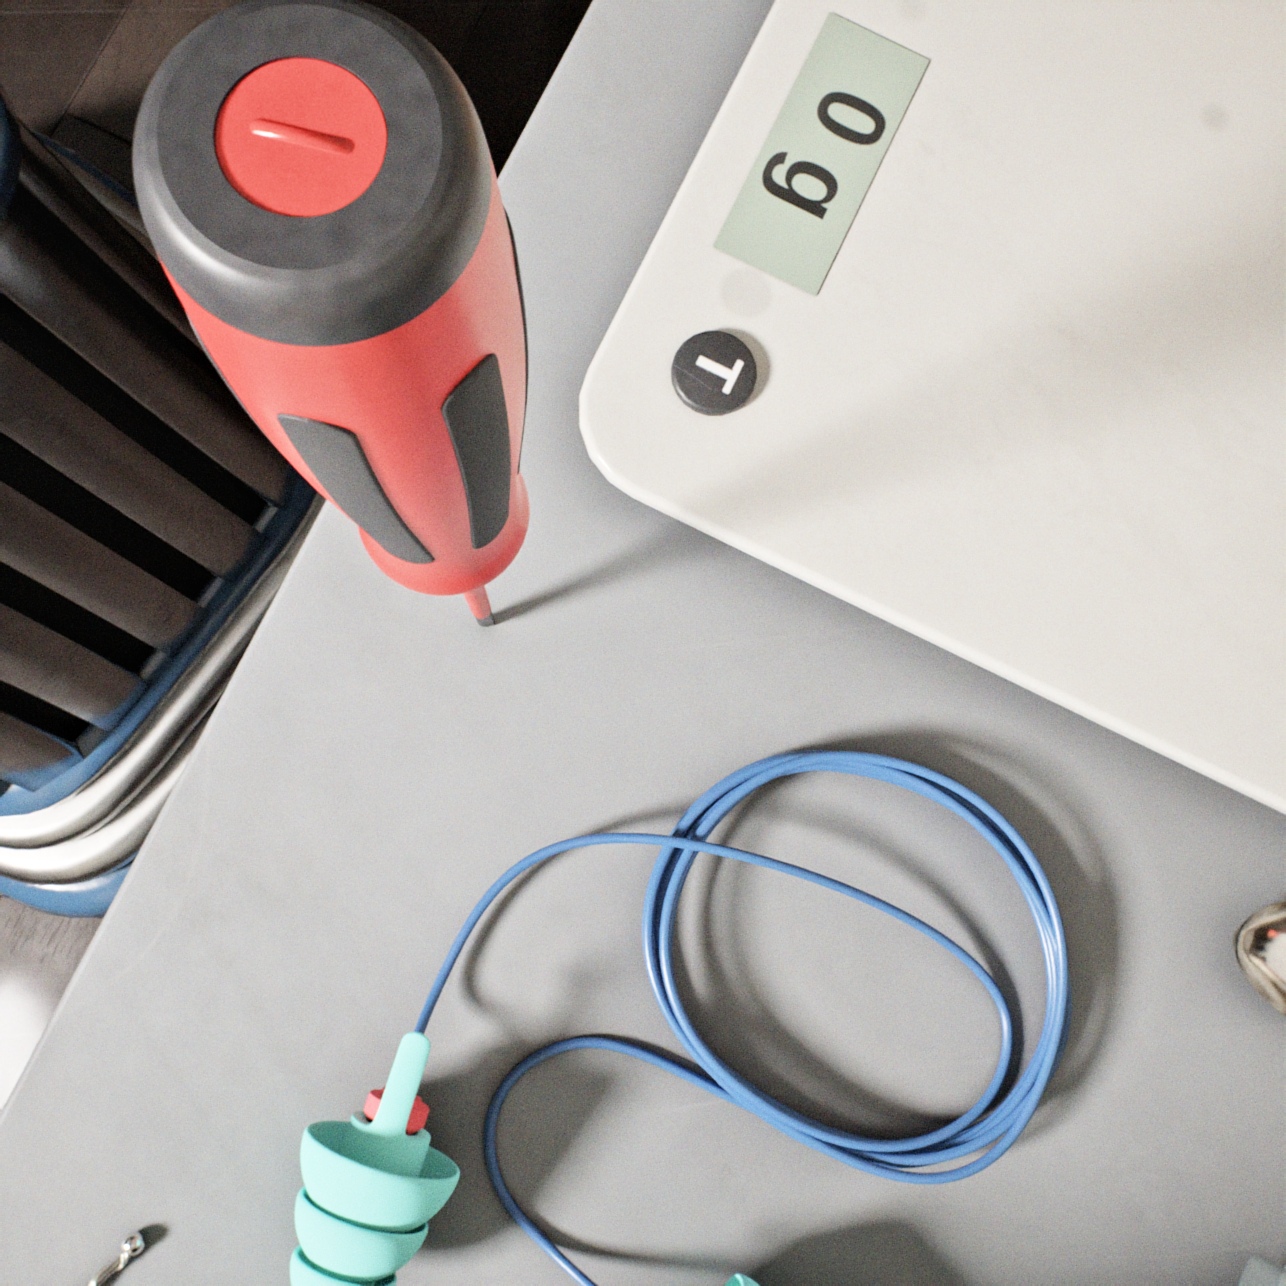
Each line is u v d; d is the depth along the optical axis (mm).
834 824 288
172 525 795
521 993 279
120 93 1201
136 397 700
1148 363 288
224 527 849
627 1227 274
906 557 279
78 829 901
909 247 289
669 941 272
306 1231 248
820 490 280
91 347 640
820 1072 281
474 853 283
